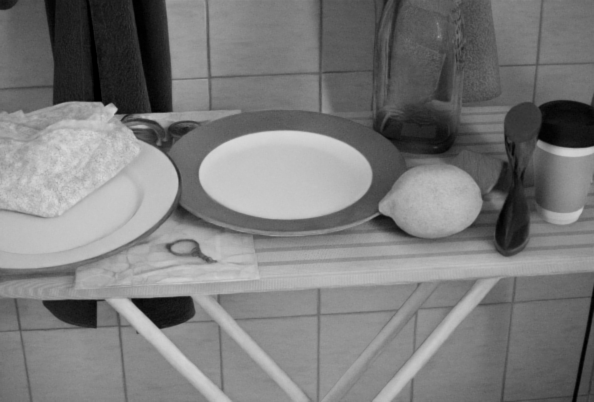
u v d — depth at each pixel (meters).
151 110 1.702
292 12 1.703
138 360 1.977
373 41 1.737
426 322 1.993
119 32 1.515
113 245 1.216
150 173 1.333
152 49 1.638
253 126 1.440
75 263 1.190
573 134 1.236
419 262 1.248
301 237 1.285
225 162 1.392
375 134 1.420
